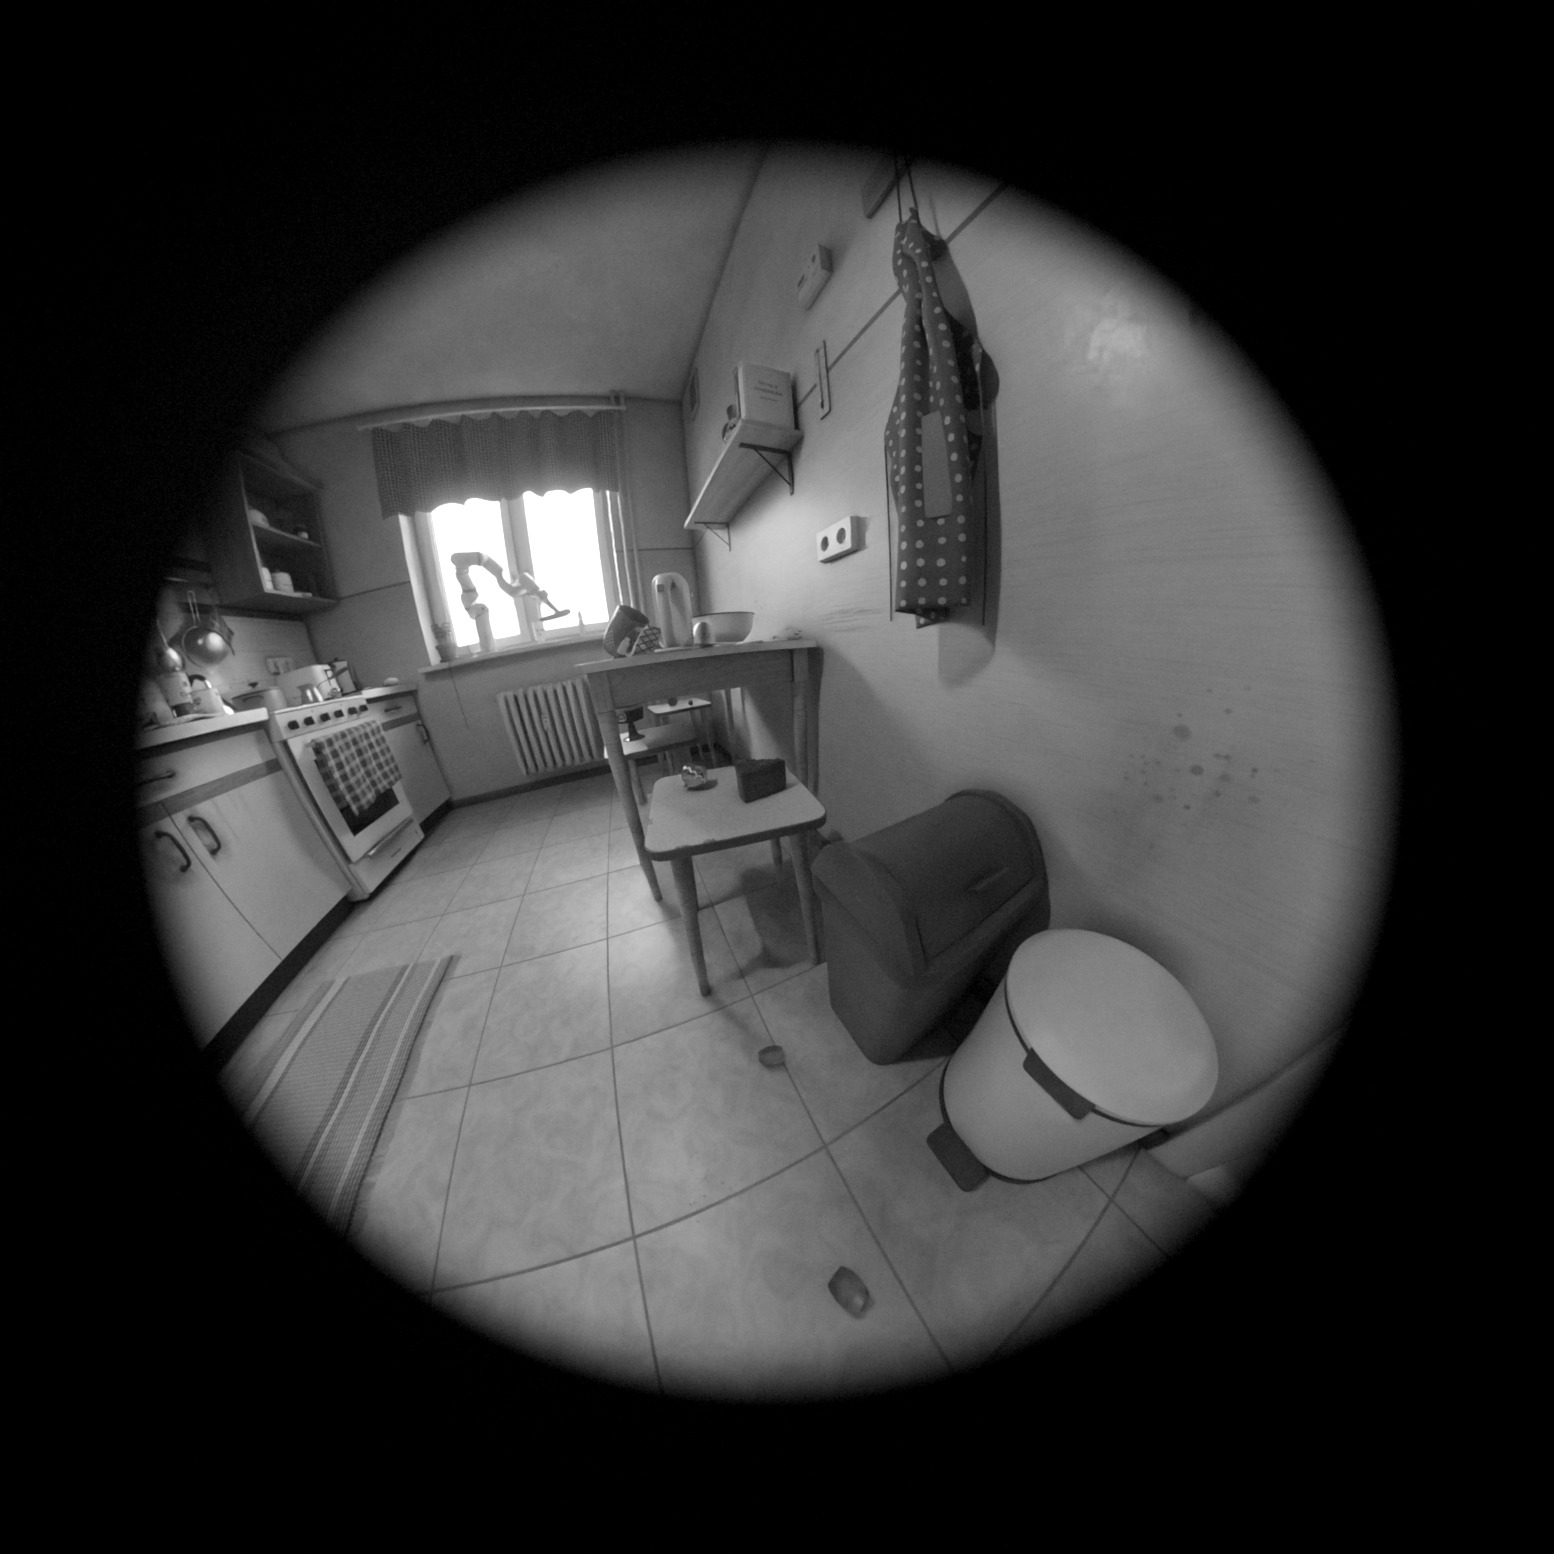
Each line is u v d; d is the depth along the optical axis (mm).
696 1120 424
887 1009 386
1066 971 279
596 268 606
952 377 279
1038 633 378
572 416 1227
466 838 1370
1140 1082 164
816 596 854
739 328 751
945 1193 289
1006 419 301
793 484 793
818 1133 398
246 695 632
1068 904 403
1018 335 232
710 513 1158
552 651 1737
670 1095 463
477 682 1593
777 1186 330
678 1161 362
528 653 1679
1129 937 318
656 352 1079
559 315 759
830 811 1069
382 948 703
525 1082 454
